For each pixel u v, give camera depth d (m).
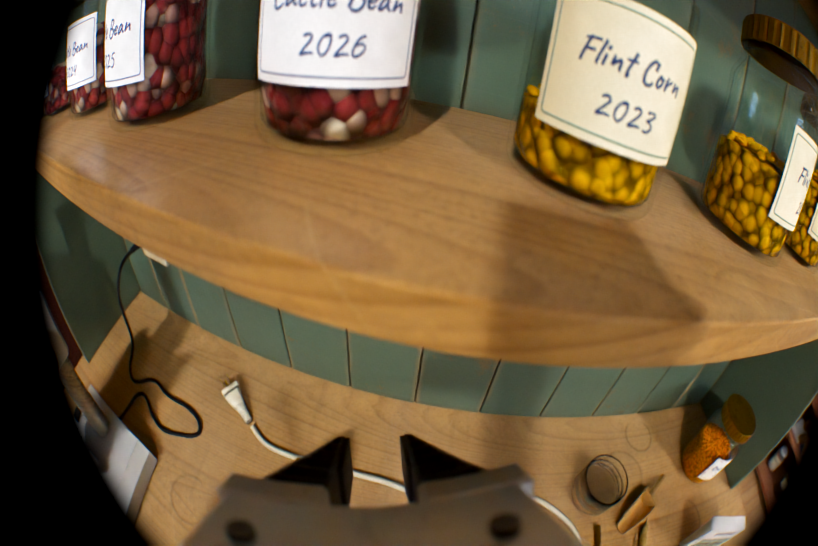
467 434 0.366
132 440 0.170
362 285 0.074
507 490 0.056
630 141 0.105
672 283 0.092
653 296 0.084
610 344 0.079
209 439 0.258
